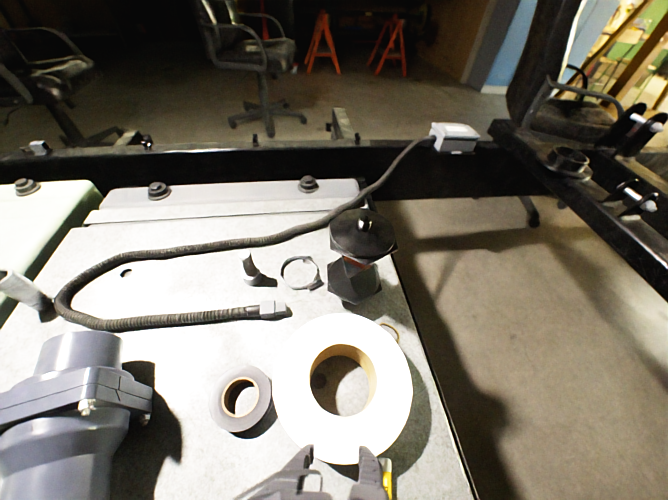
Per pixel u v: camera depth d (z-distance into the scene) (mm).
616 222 473
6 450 172
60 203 512
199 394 296
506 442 735
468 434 746
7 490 165
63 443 187
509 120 771
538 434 750
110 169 622
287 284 398
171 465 250
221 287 395
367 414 251
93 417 208
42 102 1140
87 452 198
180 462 252
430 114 2398
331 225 300
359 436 238
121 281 388
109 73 2822
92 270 382
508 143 721
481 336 959
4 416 180
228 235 467
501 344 941
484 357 906
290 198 565
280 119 2125
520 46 2617
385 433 240
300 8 2712
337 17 3961
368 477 130
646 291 1142
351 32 3948
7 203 502
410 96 2707
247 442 269
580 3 797
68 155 583
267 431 277
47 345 236
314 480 252
